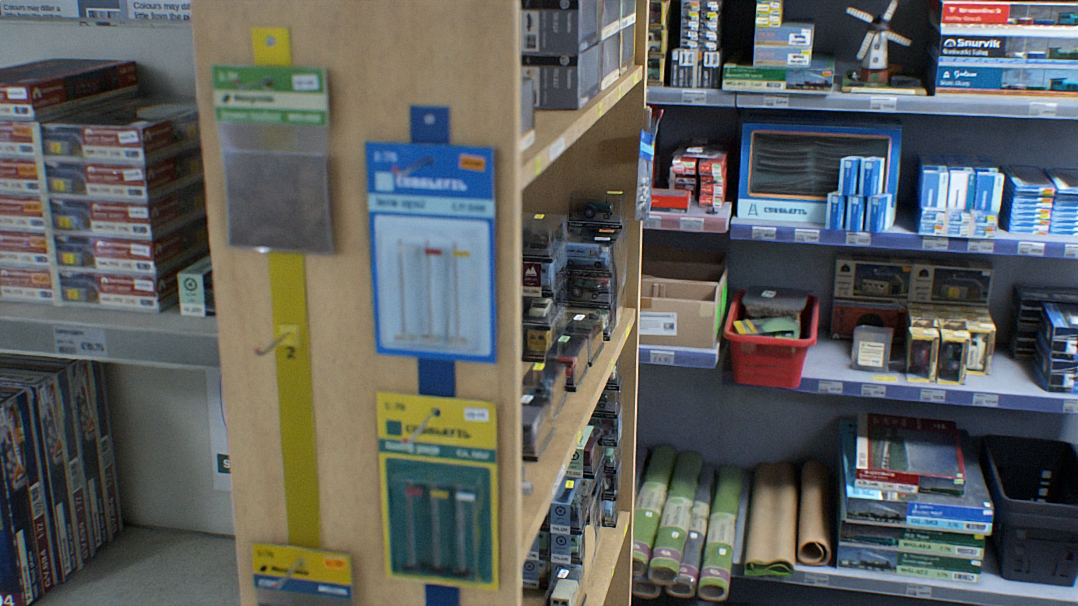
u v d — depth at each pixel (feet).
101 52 4.817
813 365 10.756
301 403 3.607
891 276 11.086
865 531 10.285
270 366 3.599
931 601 10.334
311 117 3.284
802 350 10.073
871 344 10.517
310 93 3.263
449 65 3.198
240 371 3.627
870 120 10.449
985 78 9.513
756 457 12.240
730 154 11.028
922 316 10.735
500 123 3.216
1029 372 10.613
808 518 10.815
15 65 4.582
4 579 4.778
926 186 9.973
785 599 10.628
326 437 3.633
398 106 3.263
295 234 3.388
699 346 10.107
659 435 12.395
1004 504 10.010
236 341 3.598
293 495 3.715
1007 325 11.287
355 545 3.731
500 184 3.269
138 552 5.265
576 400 4.879
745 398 12.069
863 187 10.021
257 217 3.393
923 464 10.307
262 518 3.775
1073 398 10.051
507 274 3.345
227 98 3.320
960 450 10.578
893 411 11.781
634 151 5.767
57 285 4.310
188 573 5.100
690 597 10.826
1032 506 9.935
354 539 3.725
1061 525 9.934
